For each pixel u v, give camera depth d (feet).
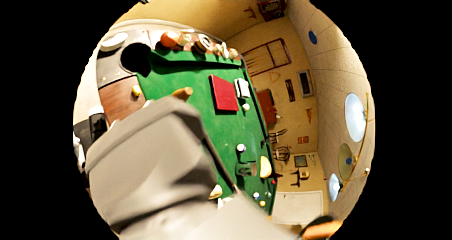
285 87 8.184
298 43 5.566
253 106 3.614
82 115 0.848
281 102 9.055
